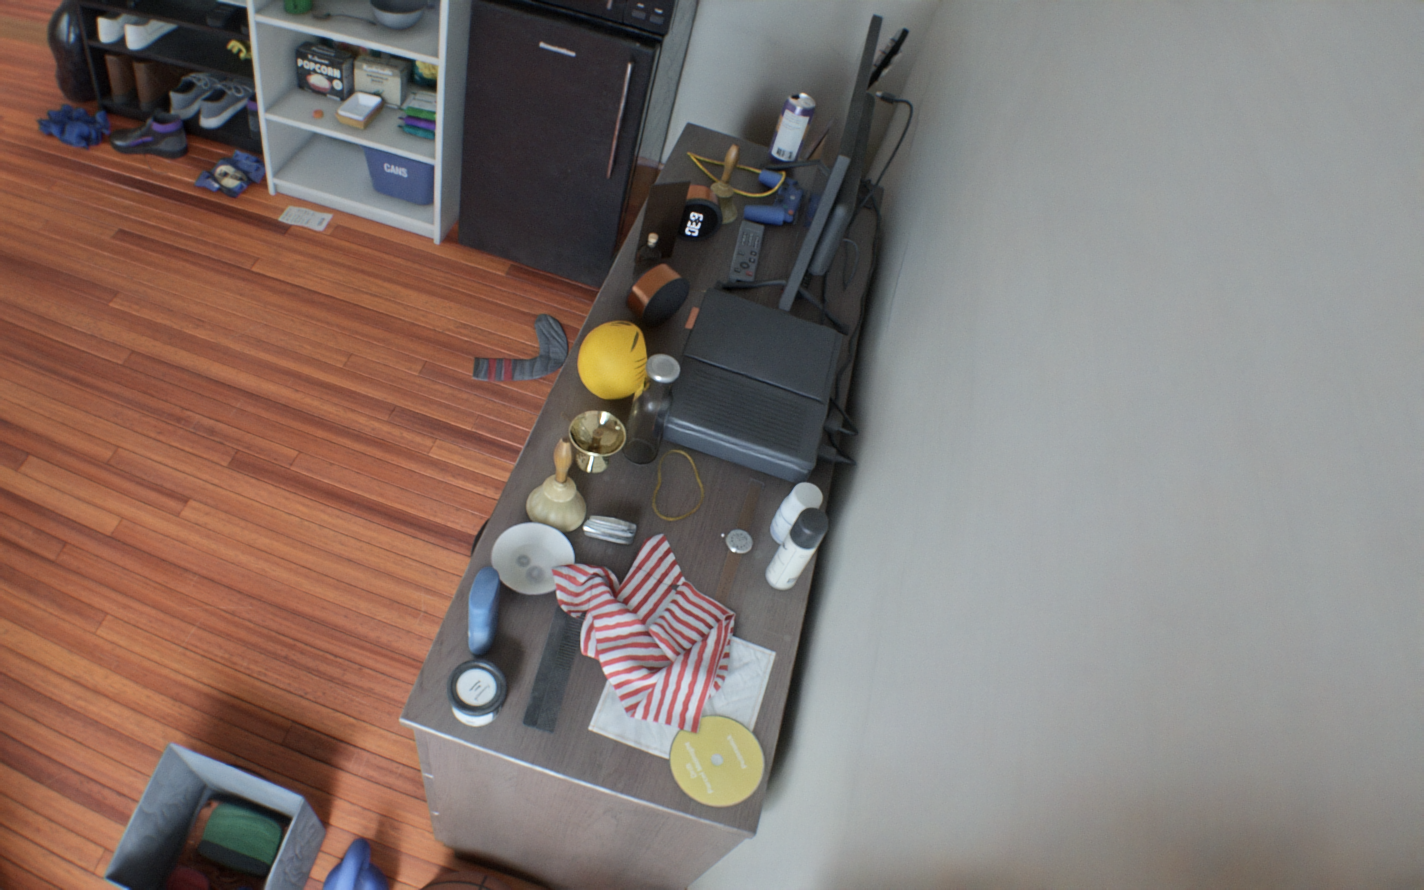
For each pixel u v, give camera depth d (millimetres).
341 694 1807
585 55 2046
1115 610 488
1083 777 456
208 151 2705
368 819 1668
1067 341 695
